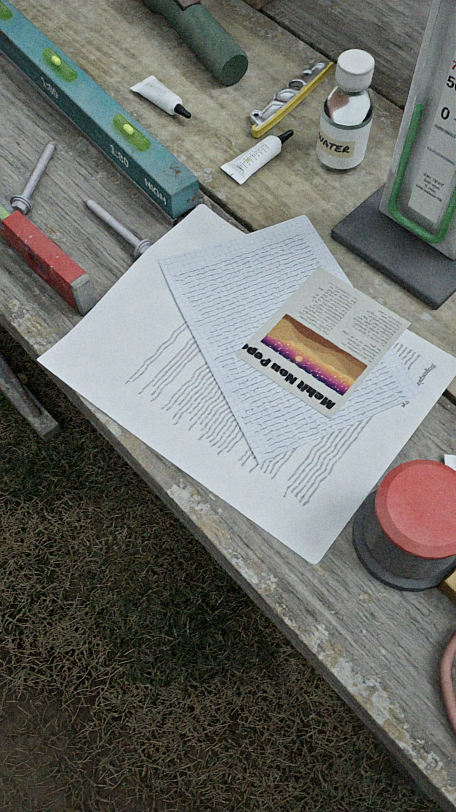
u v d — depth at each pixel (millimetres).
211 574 1188
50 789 1044
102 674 1116
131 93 752
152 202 676
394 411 580
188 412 579
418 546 459
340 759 1058
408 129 558
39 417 1284
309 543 530
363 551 517
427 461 488
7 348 1384
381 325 616
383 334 612
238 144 718
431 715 476
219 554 537
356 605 509
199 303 627
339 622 504
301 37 797
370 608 508
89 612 1149
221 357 602
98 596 1164
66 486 1247
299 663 1122
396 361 600
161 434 570
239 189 690
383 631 501
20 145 717
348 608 508
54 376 616
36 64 713
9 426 1313
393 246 643
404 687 484
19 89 755
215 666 1114
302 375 593
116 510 1235
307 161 707
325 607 509
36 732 1074
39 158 709
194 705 1088
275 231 665
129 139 665
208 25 741
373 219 657
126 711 1088
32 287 637
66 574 1182
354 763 1057
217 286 635
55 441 1288
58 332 615
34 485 1251
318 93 751
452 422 576
